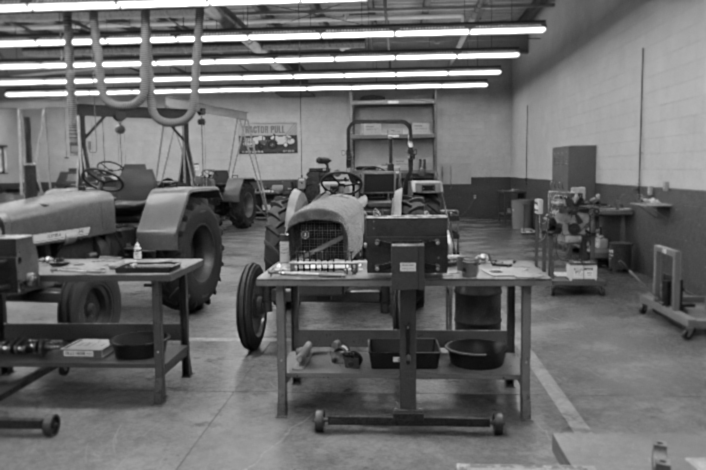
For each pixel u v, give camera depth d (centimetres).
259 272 566.0
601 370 495.4
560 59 1402.3
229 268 1037.6
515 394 445.3
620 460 146.7
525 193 1781.6
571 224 793.7
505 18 1717.3
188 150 1313.3
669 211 841.2
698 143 758.8
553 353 542.2
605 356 531.9
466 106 2018.1
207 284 731.6
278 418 407.2
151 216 669.1
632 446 154.0
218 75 1636.9
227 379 484.6
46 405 434.8
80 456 356.0
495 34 1750.7
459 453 354.1
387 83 1850.7
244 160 2079.3
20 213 525.7
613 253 945.4
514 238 1428.3
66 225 578.2
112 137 2100.8
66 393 458.0
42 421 383.0
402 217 396.3
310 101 2048.3
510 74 2000.5
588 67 1196.2
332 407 424.9
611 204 1070.6
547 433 379.3
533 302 748.2
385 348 452.6
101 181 670.2
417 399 437.8
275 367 512.7
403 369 376.6
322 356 452.9
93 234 617.1
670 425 388.9
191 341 594.3
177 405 431.9
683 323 583.8
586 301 750.2
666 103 848.9
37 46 1473.0
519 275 395.3
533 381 471.8
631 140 977.2
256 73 1630.0
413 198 699.6
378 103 1925.4
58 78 1664.5
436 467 337.8
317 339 465.1
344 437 377.1
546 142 1539.1
